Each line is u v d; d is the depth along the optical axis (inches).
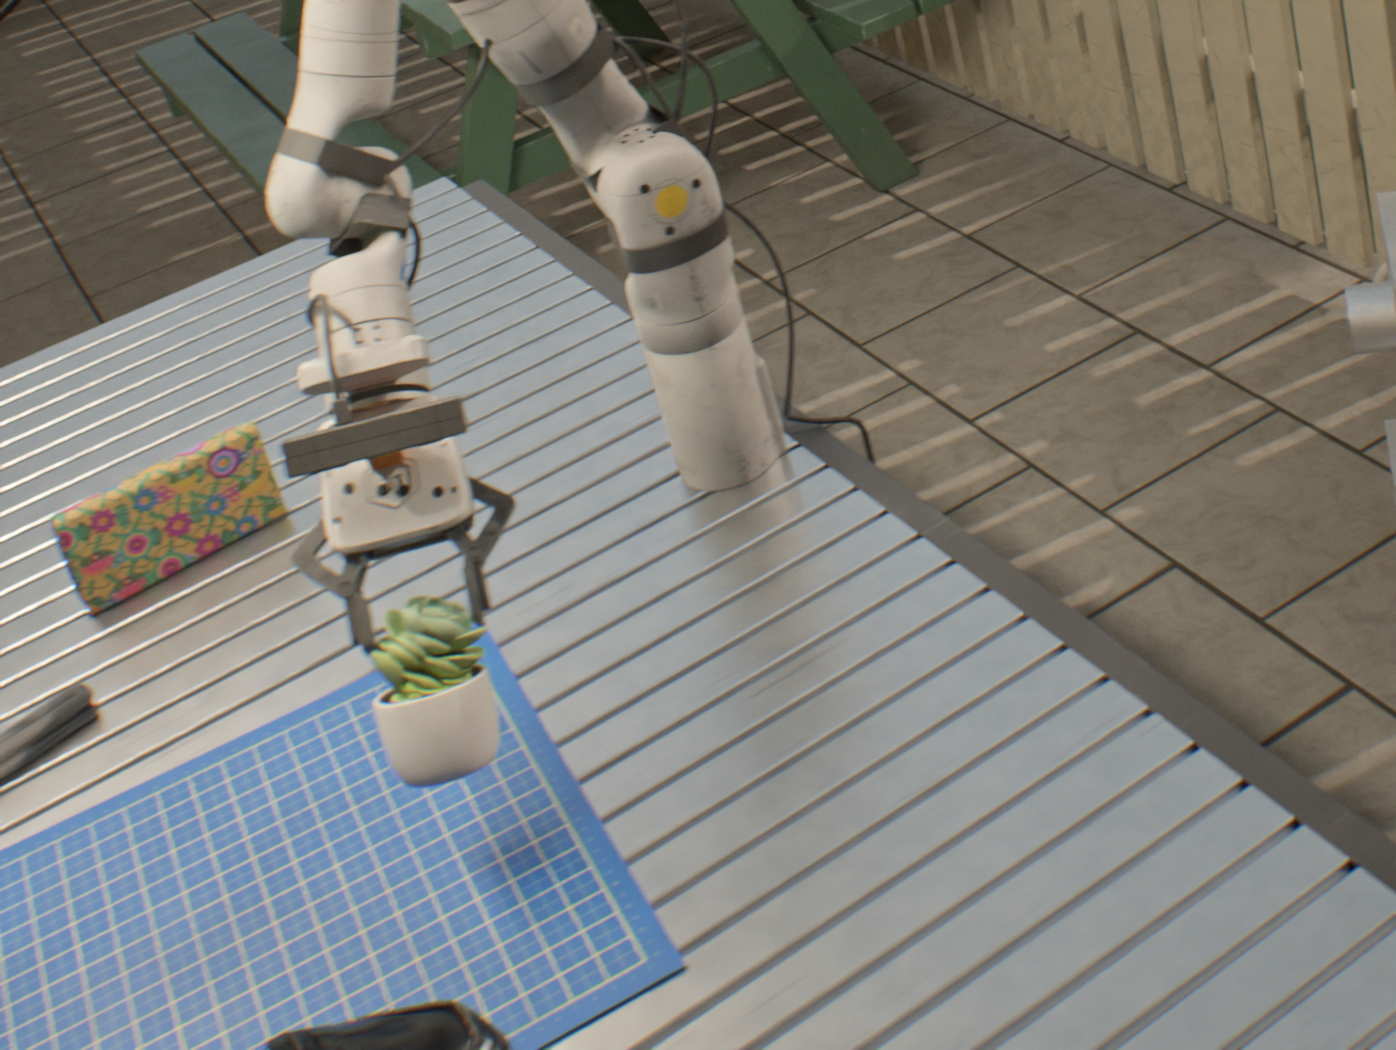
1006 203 161.14
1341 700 103.99
